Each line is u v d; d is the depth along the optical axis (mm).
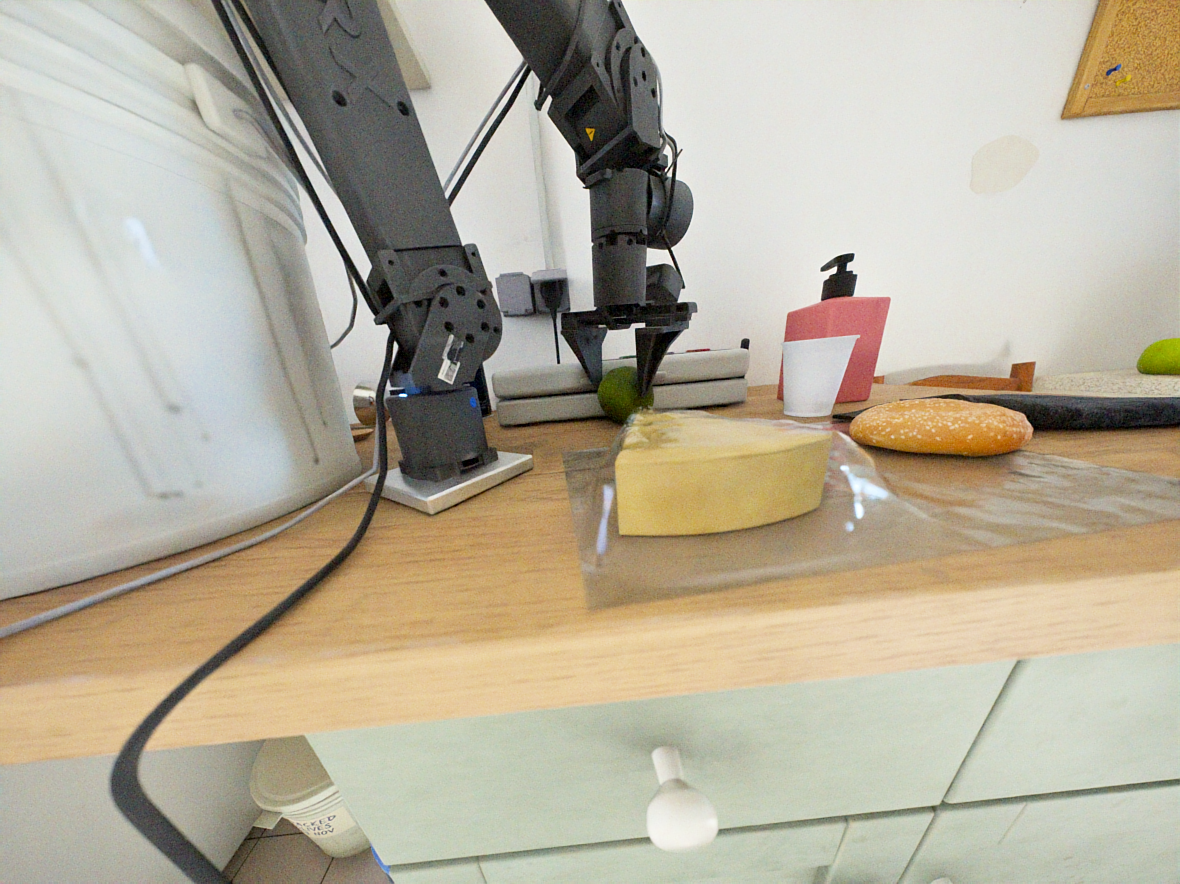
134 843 512
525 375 411
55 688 94
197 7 365
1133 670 147
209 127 155
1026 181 575
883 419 212
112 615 120
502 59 490
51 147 119
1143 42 509
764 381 679
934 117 538
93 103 124
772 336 648
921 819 185
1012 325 662
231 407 173
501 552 139
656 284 345
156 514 156
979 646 105
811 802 174
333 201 541
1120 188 586
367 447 398
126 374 142
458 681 100
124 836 502
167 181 145
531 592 112
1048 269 628
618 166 292
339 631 102
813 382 324
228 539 176
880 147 549
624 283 298
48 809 437
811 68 510
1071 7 498
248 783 682
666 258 592
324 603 116
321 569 129
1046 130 551
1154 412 206
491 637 95
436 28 476
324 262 571
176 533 162
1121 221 604
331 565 133
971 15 496
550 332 627
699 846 127
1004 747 164
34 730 99
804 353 319
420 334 181
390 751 143
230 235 169
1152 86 529
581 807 166
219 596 126
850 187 567
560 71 228
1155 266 634
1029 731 160
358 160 152
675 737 149
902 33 500
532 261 584
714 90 514
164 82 143
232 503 178
